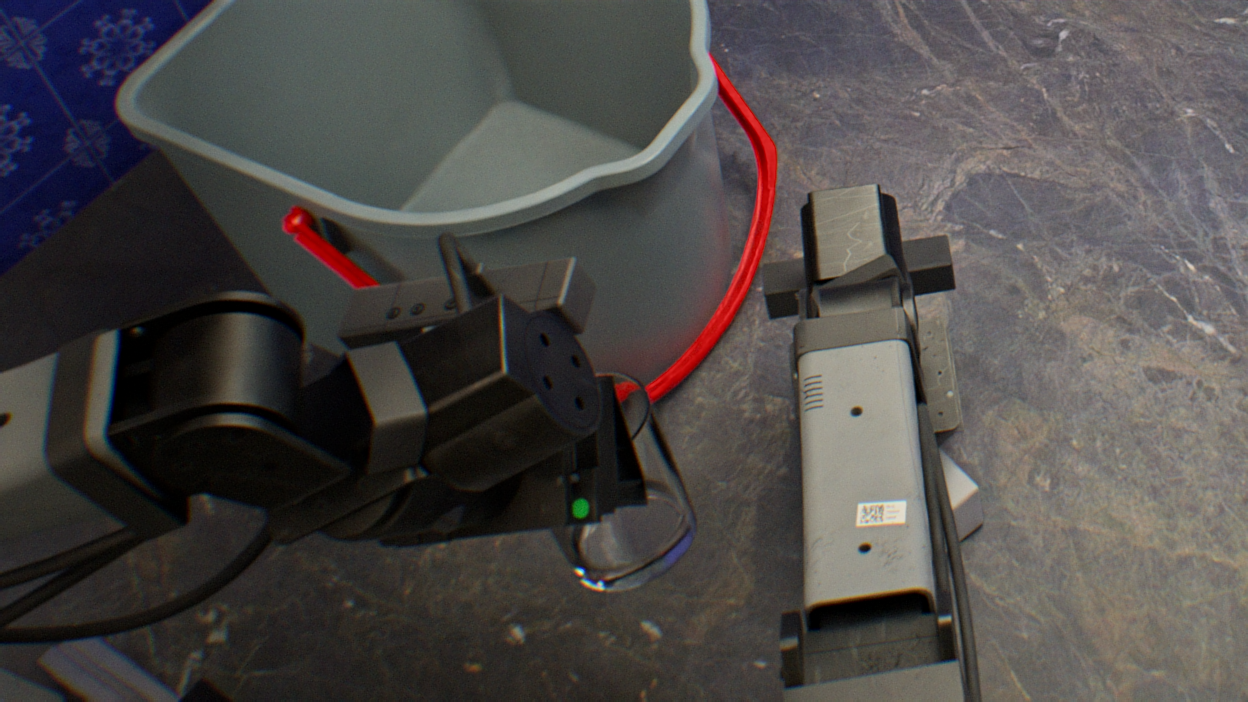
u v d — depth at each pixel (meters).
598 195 1.133
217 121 1.238
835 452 0.905
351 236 1.136
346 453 0.748
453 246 0.844
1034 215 1.407
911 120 1.479
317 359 1.334
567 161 1.454
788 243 1.395
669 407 1.296
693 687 1.152
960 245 1.389
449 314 0.870
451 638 1.180
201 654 1.178
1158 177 1.429
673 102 1.382
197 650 1.180
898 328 0.964
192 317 0.733
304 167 1.320
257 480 0.725
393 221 1.086
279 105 1.284
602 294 1.202
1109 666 1.153
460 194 1.434
